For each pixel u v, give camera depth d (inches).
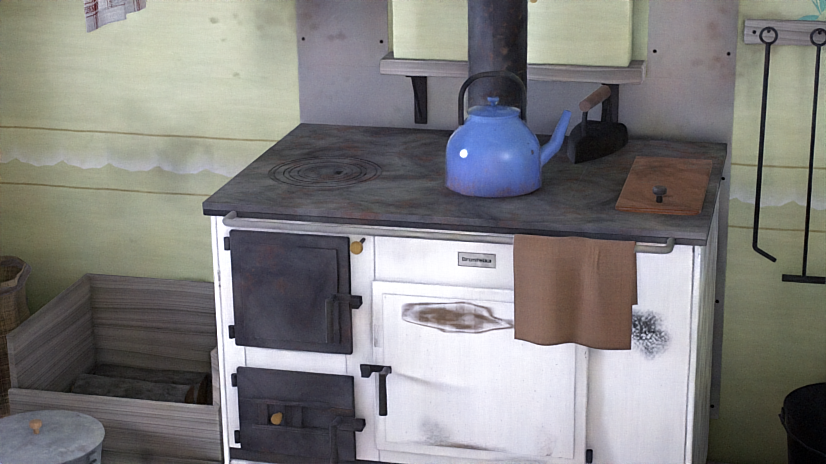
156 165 147.43
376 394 118.49
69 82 146.92
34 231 152.63
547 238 109.40
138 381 144.61
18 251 153.73
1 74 148.32
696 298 110.87
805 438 126.19
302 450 121.45
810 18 129.44
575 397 114.77
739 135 133.77
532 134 118.55
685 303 111.17
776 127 132.83
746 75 132.10
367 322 117.42
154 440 134.73
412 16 134.02
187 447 134.17
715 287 134.08
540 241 109.37
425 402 117.58
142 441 135.04
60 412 133.40
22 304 147.01
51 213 151.59
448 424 117.69
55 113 148.24
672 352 112.51
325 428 120.44
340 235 115.78
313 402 119.78
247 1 140.41
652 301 111.70
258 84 142.57
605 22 130.33
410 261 115.11
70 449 126.54
